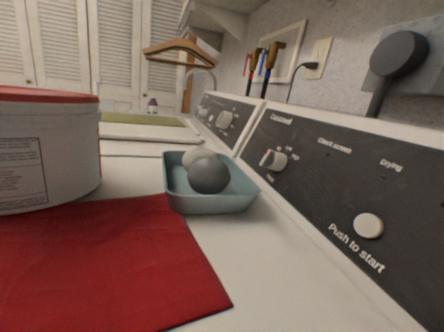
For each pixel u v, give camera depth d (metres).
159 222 0.265
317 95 0.601
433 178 0.187
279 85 0.789
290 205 0.324
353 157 0.261
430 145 0.199
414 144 0.209
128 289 0.177
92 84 1.829
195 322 0.161
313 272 0.222
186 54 1.917
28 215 0.247
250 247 0.247
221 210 0.295
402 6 0.401
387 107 0.418
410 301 0.172
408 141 0.216
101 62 1.789
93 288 0.174
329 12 0.574
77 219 0.252
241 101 0.642
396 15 0.411
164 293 0.178
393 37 0.331
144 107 2.001
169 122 0.837
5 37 1.592
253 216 0.310
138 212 0.278
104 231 0.239
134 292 0.175
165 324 0.155
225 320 0.165
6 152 0.218
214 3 0.995
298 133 0.364
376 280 0.197
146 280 0.187
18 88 0.330
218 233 0.264
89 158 0.292
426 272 0.170
